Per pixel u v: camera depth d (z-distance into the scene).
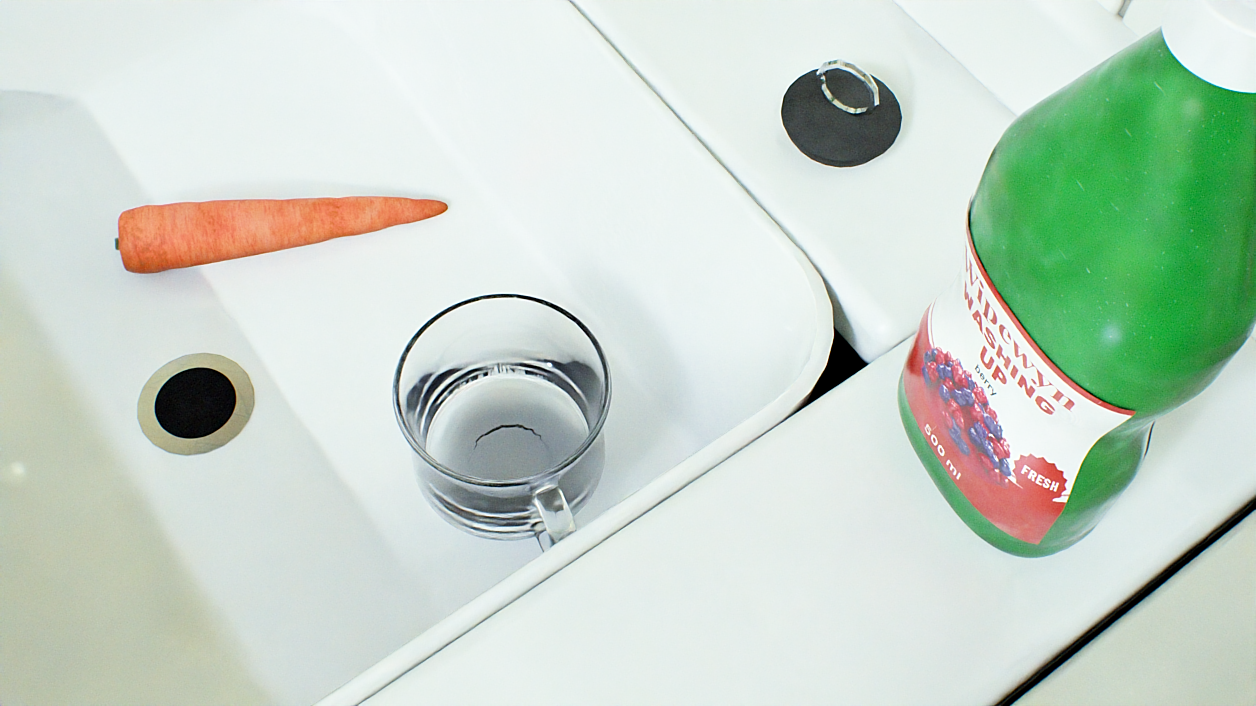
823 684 0.416
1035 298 0.346
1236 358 0.475
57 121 0.712
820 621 0.425
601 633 0.421
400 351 0.653
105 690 0.572
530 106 0.610
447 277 0.674
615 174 0.573
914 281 0.486
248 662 0.580
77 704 0.569
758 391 0.556
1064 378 0.351
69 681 0.573
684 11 0.544
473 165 0.700
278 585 0.596
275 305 0.663
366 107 0.723
